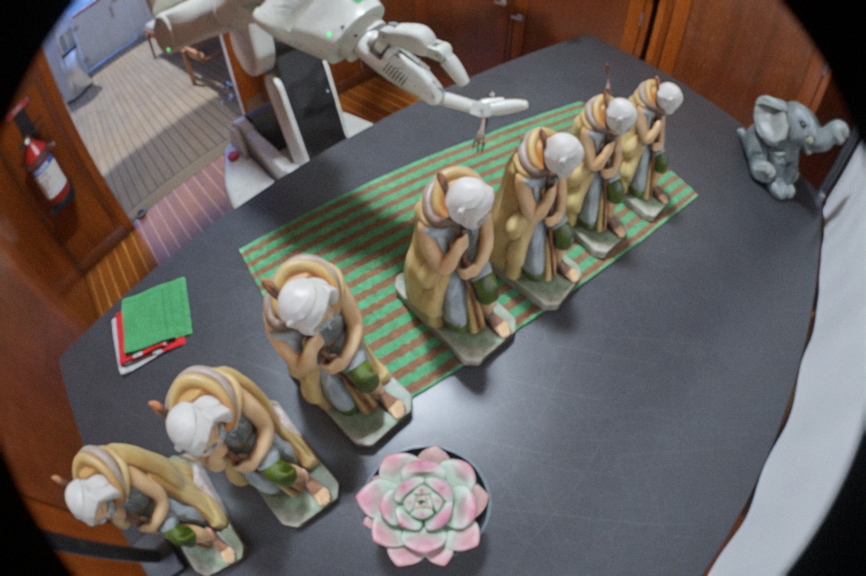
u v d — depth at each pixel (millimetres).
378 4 338
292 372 345
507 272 488
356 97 1957
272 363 456
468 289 415
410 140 661
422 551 259
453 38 1548
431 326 458
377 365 410
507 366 455
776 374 427
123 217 1440
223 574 319
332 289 279
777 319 475
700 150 683
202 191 1622
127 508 236
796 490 260
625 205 581
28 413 414
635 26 965
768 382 422
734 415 404
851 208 447
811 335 570
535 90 758
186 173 1697
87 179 1186
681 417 411
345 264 524
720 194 615
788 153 559
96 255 1403
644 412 418
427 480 293
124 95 2334
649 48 986
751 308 487
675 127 720
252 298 503
